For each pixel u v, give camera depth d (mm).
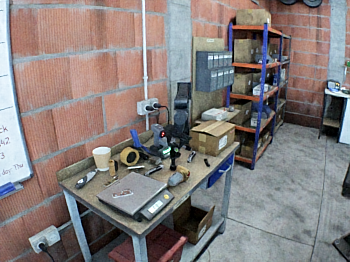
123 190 967
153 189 1048
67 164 1248
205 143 1454
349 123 3334
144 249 932
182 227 1581
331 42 3565
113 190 1039
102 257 1449
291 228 1877
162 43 1705
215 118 2204
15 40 874
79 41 1150
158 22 1619
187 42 1934
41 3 922
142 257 932
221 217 1833
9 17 817
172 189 1120
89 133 1337
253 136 3261
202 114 2286
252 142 3062
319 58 3823
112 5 1261
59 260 1282
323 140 3719
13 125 941
